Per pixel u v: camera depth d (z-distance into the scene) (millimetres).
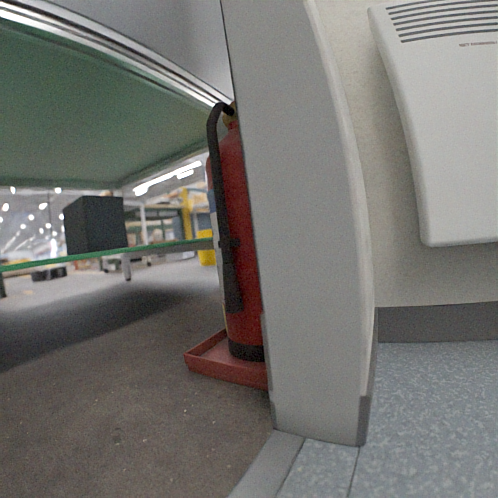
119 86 633
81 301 1118
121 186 1673
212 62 798
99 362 440
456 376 236
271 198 210
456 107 221
